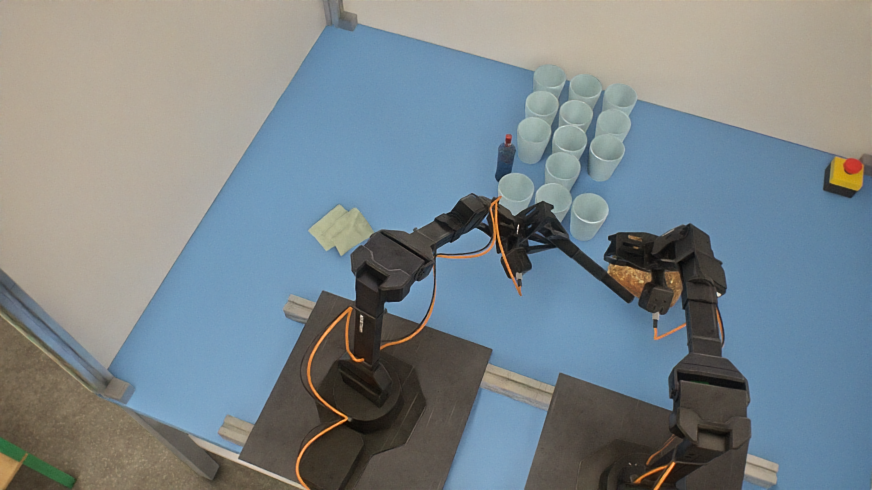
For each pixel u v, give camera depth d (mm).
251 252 1637
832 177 1688
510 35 1855
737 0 1539
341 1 1961
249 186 1731
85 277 1328
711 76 1730
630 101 1789
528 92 1887
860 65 1556
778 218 1687
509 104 1865
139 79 1301
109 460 2145
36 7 1023
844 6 1460
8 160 1063
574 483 1331
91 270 1339
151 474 2124
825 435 1422
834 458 1399
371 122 1833
